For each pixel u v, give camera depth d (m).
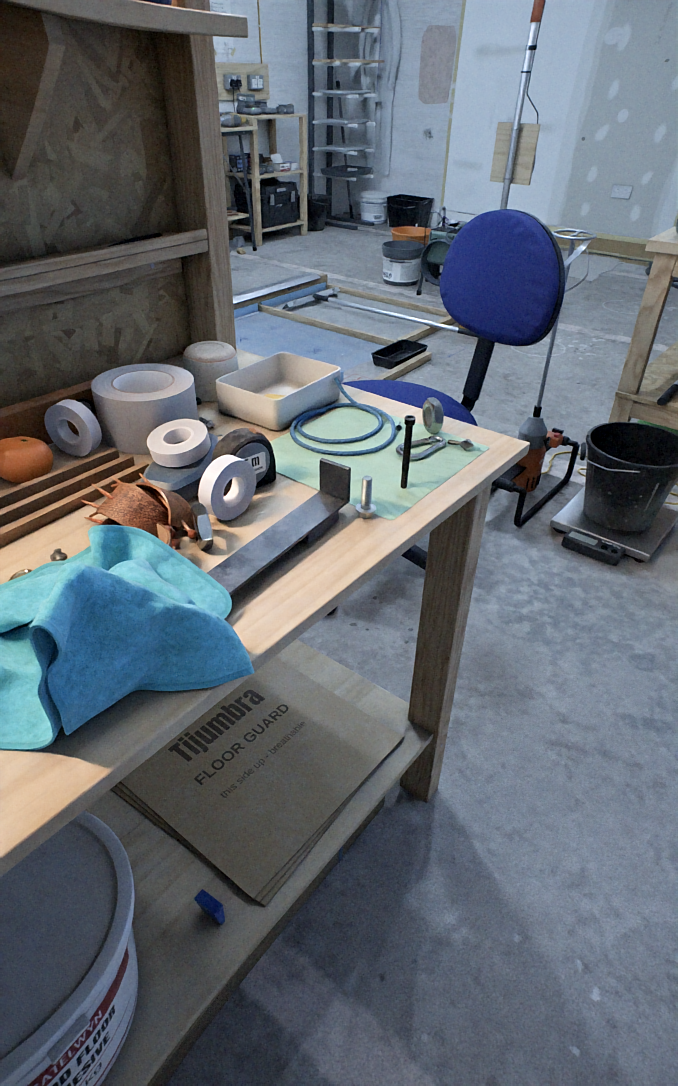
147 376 0.949
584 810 1.427
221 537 0.752
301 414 0.989
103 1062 0.844
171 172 1.065
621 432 2.250
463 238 1.829
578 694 1.691
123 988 0.834
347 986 1.149
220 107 5.315
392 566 2.106
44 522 0.762
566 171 5.508
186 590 0.637
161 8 0.785
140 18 0.771
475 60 5.573
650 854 1.351
